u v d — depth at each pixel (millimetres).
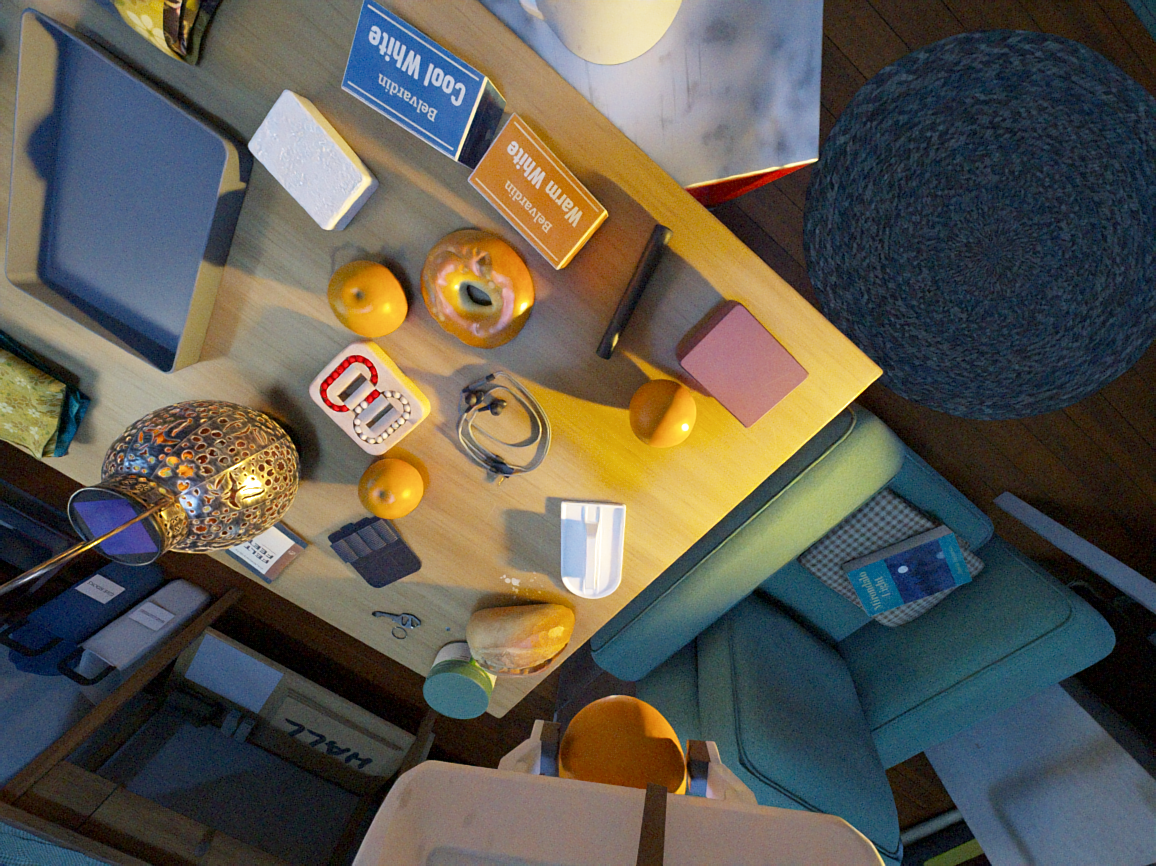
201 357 503
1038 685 773
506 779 191
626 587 585
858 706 850
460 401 494
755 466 499
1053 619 748
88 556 1690
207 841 1195
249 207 434
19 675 1563
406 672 1803
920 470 832
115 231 450
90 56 390
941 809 1863
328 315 471
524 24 431
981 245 1022
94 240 456
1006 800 901
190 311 448
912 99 927
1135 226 983
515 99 380
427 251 436
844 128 958
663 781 217
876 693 898
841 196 1007
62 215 449
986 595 841
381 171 411
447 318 425
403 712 1910
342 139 400
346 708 1643
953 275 1053
